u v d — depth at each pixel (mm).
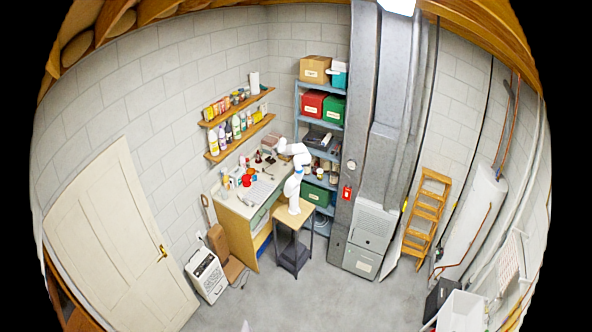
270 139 2974
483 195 1468
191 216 2186
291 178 2046
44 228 463
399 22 1385
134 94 1269
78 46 582
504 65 1068
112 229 1162
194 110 1907
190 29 1553
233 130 2310
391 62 1600
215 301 2307
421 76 1498
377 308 2244
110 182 1109
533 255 531
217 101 2017
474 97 1520
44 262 936
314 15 2124
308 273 2702
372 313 2205
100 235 1042
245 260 2711
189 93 1792
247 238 2389
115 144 1090
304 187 2906
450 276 2000
